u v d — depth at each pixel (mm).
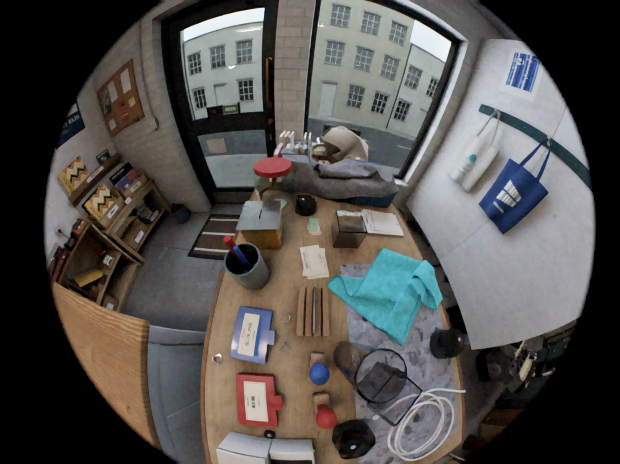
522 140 278
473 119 592
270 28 423
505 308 398
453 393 126
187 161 1070
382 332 247
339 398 158
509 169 404
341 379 184
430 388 151
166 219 1389
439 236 1081
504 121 350
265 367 186
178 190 1244
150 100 468
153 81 365
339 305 283
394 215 496
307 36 443
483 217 661
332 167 478
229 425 88
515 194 382
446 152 940
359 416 131
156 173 1008
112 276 634
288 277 313
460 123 721
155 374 119
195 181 1250
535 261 267
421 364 194
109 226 536
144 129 623
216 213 1568
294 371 189
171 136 784
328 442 91
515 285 372
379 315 270
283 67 598
